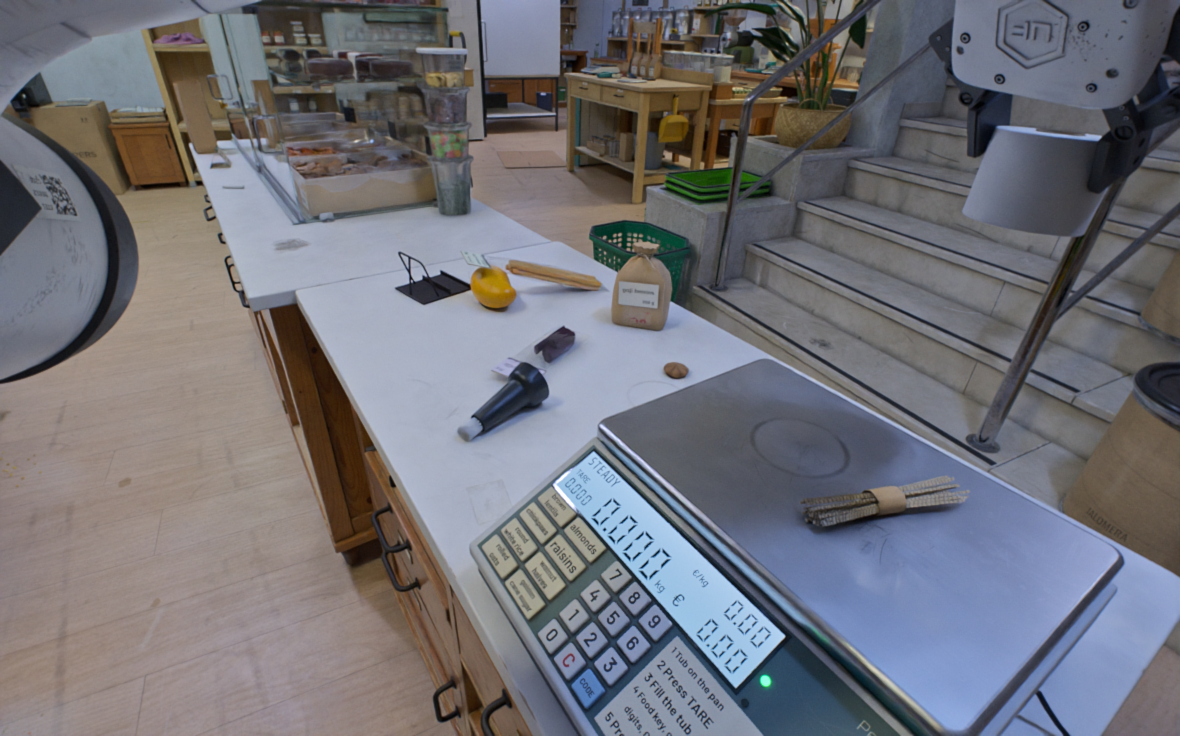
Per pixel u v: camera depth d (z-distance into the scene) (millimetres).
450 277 1109
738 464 458
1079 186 351
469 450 673
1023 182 362
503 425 716
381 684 1261
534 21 7071
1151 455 1258
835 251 2710
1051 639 332
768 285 2753
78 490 1750
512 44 7086
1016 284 2023
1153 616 501
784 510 415
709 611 384
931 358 2080
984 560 380
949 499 416
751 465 458
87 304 211
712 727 340
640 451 470
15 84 166
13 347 182
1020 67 321
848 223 2590
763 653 356
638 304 926
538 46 7229
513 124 8331
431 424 715
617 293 931
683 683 361
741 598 382
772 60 6517
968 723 290
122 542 1582
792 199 2813
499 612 489
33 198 166
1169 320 1599
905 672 312
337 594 1456
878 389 2020
